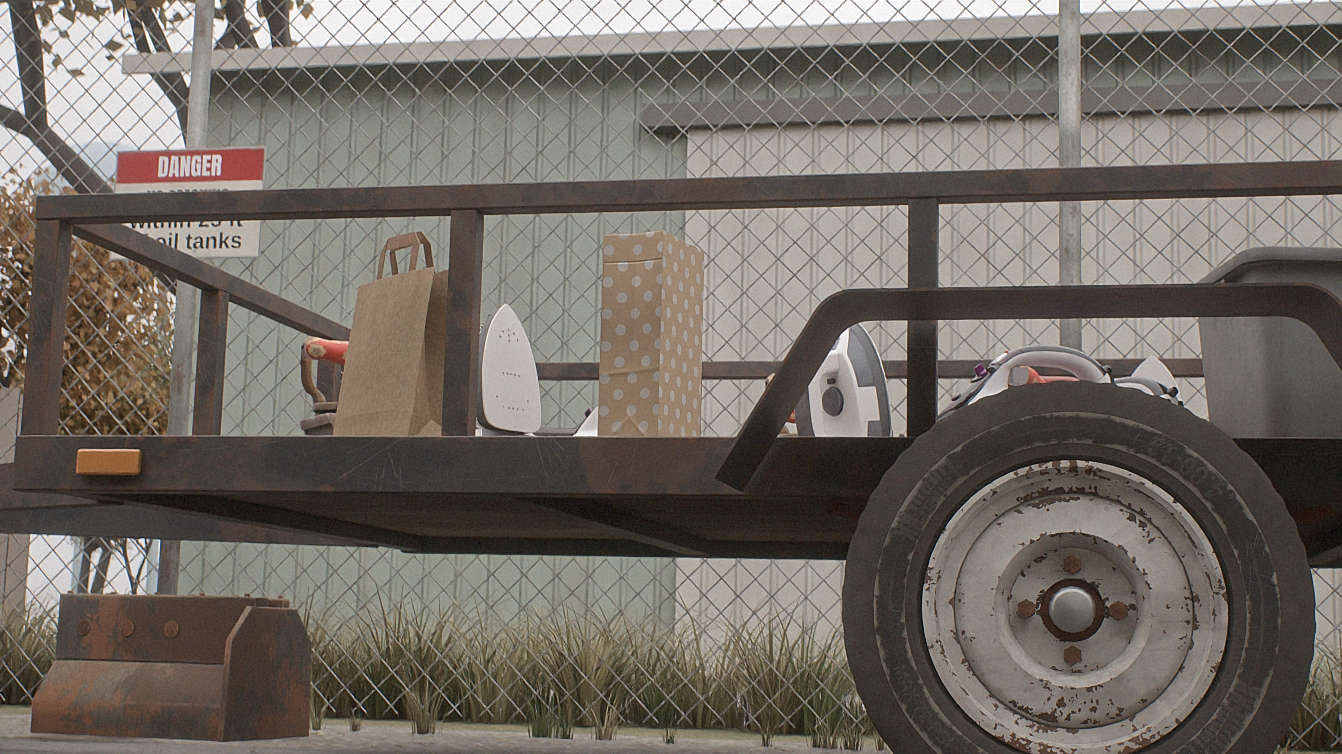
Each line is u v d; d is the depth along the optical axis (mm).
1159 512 2108
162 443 2509
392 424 2601
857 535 2155
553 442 2396
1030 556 2145
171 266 2925
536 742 4044
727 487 2341
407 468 2432
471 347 2448
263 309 3266
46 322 2579
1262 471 2075
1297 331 2509
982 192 2334
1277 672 2032
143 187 4671
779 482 2328
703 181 2411
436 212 2497
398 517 3427
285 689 3964
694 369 2642
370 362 2691
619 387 2555
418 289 2630
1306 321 2208
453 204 2478
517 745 3901
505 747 3813
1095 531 2114
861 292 2147
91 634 3971
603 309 2579
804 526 3382
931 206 2346
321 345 3052
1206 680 2048
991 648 2120
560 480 2387
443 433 2436
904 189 2355
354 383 2717
